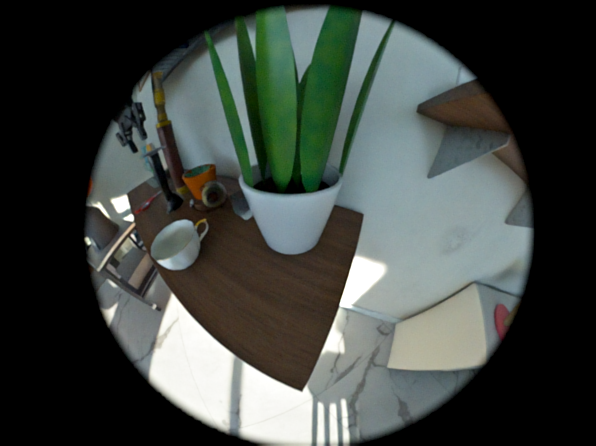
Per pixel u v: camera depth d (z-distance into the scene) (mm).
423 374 407
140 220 265
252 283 196
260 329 148
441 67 82
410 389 356
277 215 159
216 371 426
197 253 197
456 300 337
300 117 127
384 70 140
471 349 156
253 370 483
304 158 130
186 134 436
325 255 246
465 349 177
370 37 99
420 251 350
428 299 460
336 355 584
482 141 72
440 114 114
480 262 252
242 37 66
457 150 127
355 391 414
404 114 182
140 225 250
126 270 436
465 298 295
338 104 100
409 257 382
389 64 128
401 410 263
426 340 379
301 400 382
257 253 238
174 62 146
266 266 221
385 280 497
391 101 177
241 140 113
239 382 413
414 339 457
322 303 183
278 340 140
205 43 139
